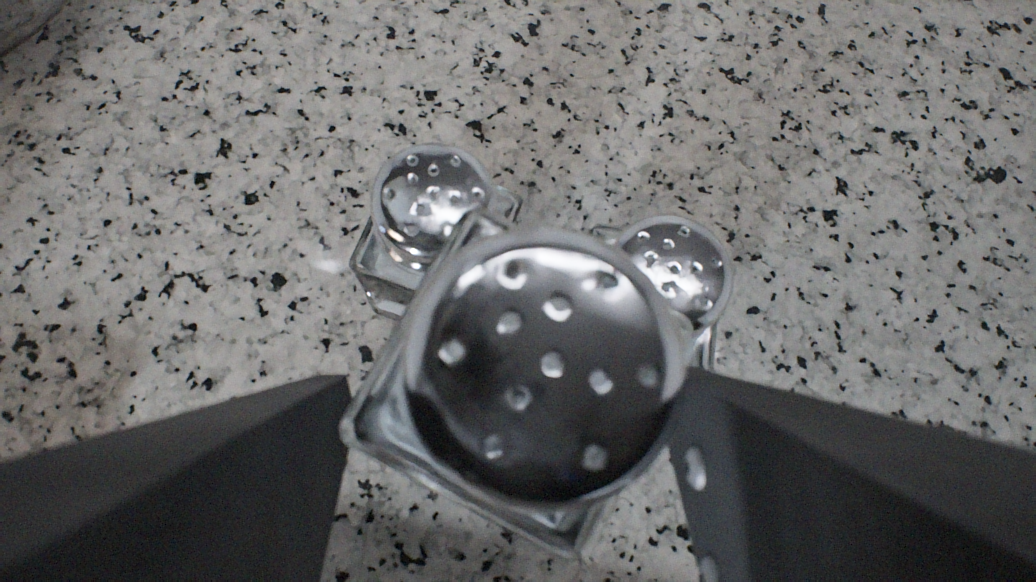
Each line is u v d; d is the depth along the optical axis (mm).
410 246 189
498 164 285
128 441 67
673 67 305
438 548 239
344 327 260
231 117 283
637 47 307
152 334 255
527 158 287
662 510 248
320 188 277
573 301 85
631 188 286
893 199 292
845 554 56
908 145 301
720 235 282
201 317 258
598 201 283
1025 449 59
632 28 310
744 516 80
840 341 272
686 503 106
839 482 57
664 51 307
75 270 260
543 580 239
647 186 287
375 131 286
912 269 283
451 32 303
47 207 267
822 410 78
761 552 74
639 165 289
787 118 301
